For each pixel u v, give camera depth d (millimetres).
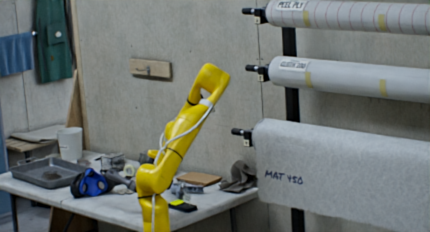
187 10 4103
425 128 3362
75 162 4557
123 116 4576
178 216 3666
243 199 3889
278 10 3342
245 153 4038
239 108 4006
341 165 3132
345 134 3148
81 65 4731
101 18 4538
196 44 4109
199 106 3207
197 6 4054
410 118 3399
